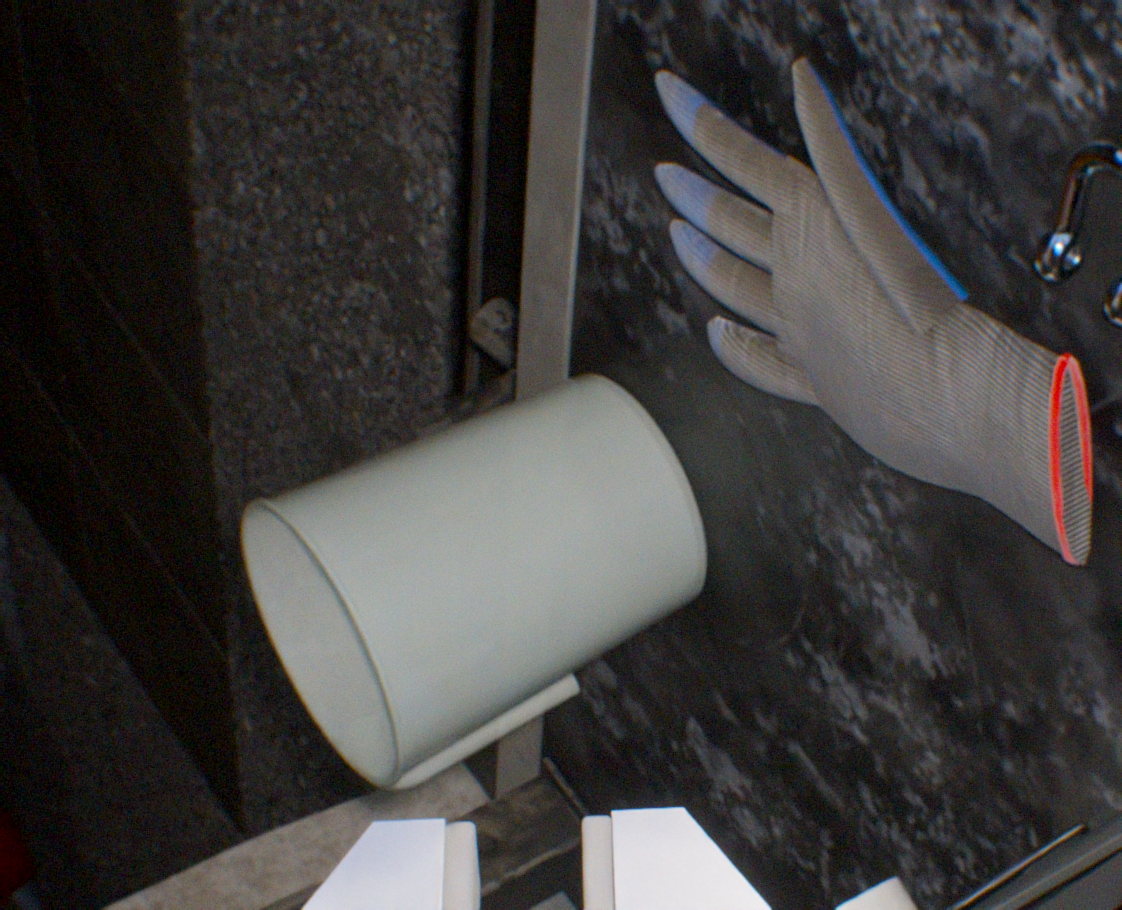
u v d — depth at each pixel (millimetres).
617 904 183
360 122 2725
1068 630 883
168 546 3991
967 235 833
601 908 185
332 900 184
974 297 845
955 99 807
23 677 5352
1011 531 886
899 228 836
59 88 3504
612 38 967
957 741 978
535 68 1022
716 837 1200
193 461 3697
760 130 909
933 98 816
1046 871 832
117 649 4566
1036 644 903
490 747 1886
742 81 905
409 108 2612
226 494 3648
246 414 3426
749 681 1102
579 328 1093
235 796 4292
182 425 3669
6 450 4621
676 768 1204
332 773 3810
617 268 1042
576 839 1310
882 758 1033
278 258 3087
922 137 830
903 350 859
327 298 3010
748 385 994
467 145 1511
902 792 1031
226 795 4338
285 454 3367
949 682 964
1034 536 876
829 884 1122
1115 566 844
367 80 2667
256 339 3292
